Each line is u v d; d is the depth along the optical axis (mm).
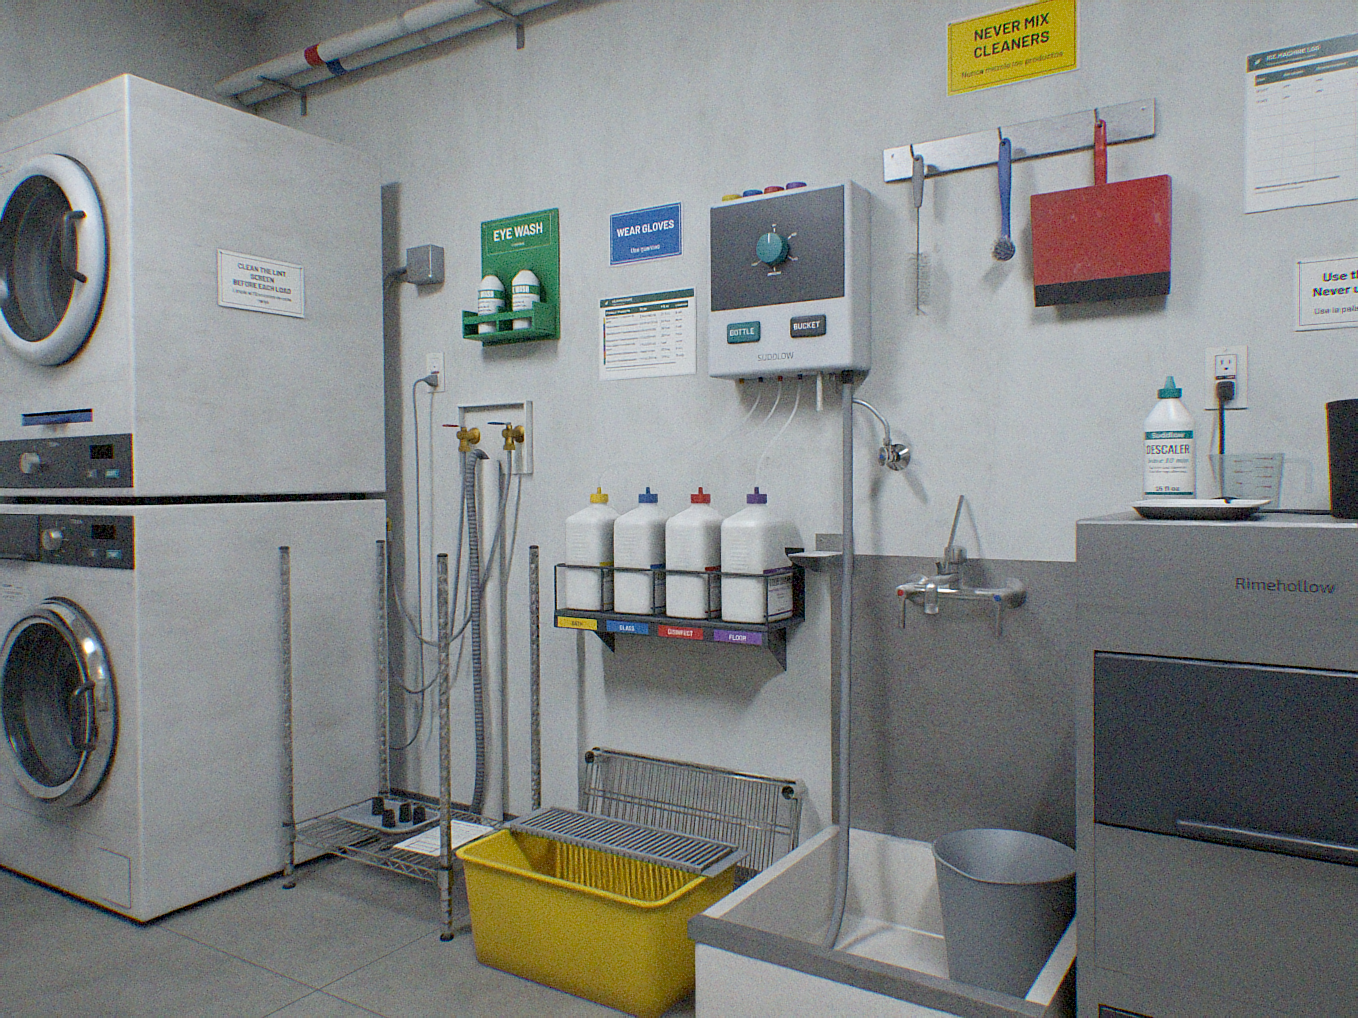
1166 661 1354
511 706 2871
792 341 2239
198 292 2490
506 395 2856
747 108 2424
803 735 2379
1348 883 1260
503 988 2101
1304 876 1285
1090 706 1417
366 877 2697
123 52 3062
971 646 2158
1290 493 1843
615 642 2669
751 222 2285
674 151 2538
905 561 2233
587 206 2688
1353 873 1257
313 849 2776
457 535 2970
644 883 2330
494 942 2173
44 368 2572
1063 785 2063
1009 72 2092
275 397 2671
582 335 2706
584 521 2496
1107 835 1409
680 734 2565
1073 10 2022
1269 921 1306
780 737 2412
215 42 3310
